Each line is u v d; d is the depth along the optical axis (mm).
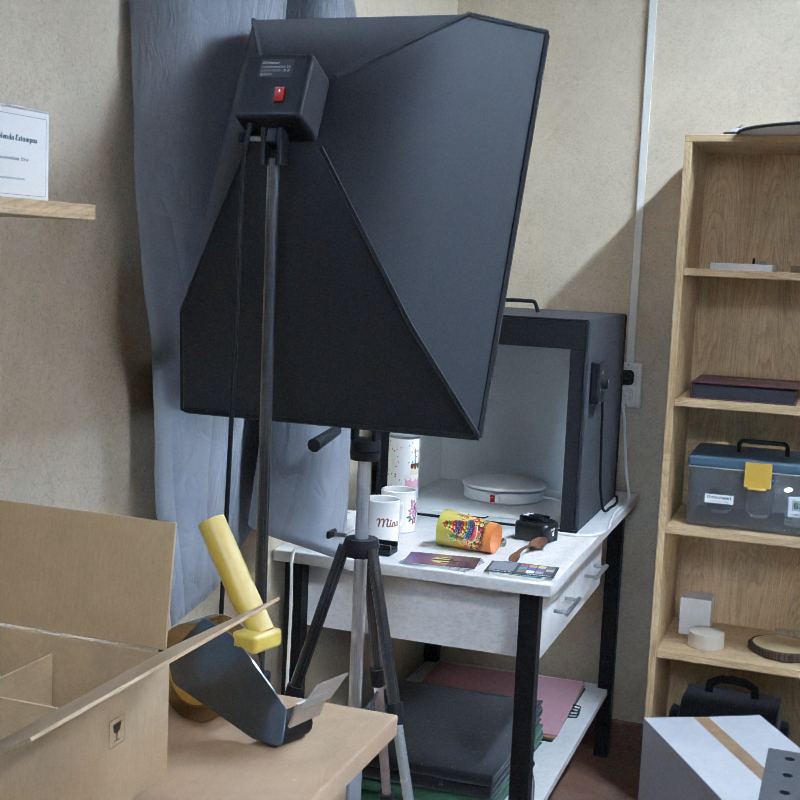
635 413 3452
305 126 1661
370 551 2178
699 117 3317
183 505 2068
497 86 1916
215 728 1364
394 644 3439
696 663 3453
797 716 3372
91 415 1946
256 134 1703
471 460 3485
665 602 3248
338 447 2393
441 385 1791
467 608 2570
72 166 1846
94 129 1891
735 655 3134
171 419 2020
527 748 2502
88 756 1100
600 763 3447
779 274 2960
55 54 1785
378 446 2178
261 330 1823
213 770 1254
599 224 3435
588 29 3394
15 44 1699
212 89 2011
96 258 1924
